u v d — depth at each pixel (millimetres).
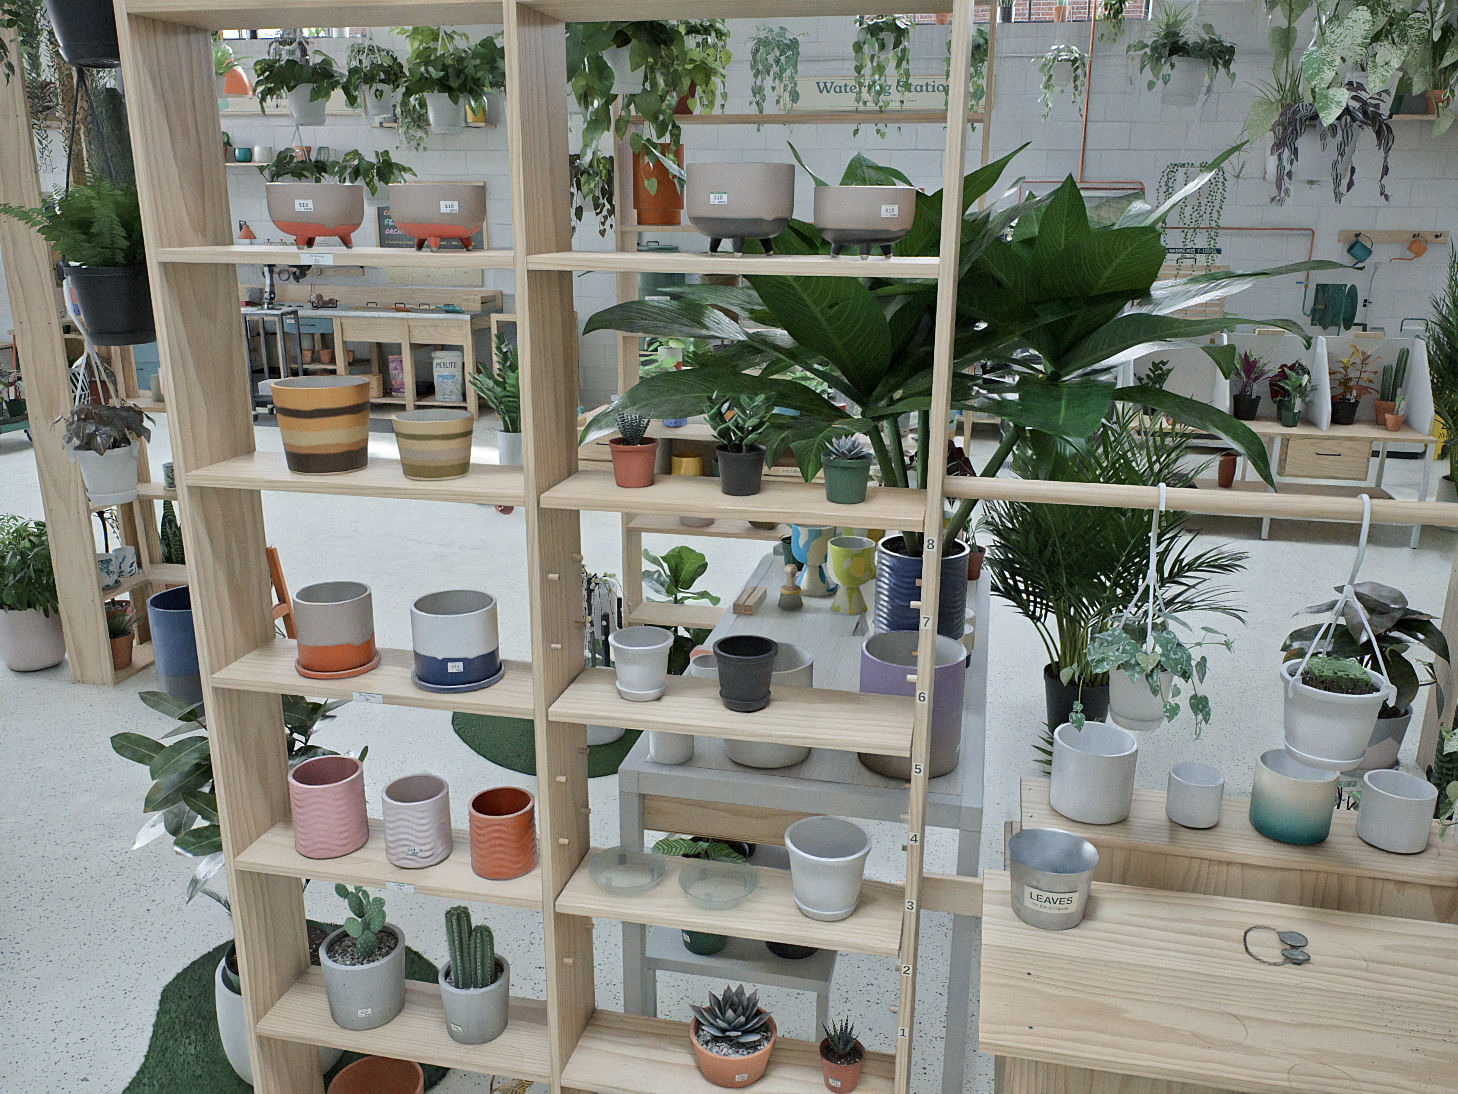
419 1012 2191
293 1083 2292
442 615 1863
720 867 2042
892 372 2200
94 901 3151
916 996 2801
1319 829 1928
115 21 1736
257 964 2146
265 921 2162
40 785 3770
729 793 2258
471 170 10180
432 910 3124
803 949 2479
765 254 1693
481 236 10310
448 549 6362
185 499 1872
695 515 1699
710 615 4315
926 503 1621
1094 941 1784
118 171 3971
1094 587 3915
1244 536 6749
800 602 3204
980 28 7591
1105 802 1980
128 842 3441
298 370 10941
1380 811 1913
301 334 10949
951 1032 2299
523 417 1711
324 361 10378
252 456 1988
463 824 3556
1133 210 2557
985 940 1784
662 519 4284
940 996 2802
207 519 1923
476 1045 2106
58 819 3565
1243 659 4910
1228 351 2576
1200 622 5343
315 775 2124
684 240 9956
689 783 2271
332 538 6550
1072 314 2080
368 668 1974
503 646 4982
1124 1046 1561
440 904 3151
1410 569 6157
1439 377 6749
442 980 2101
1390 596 3851
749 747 2283
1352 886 1898
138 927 3040
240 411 1988
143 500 4793
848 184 2734
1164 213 2144
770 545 6489
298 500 7372
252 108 10407
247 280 10915
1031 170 9230
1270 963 1729
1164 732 4221
